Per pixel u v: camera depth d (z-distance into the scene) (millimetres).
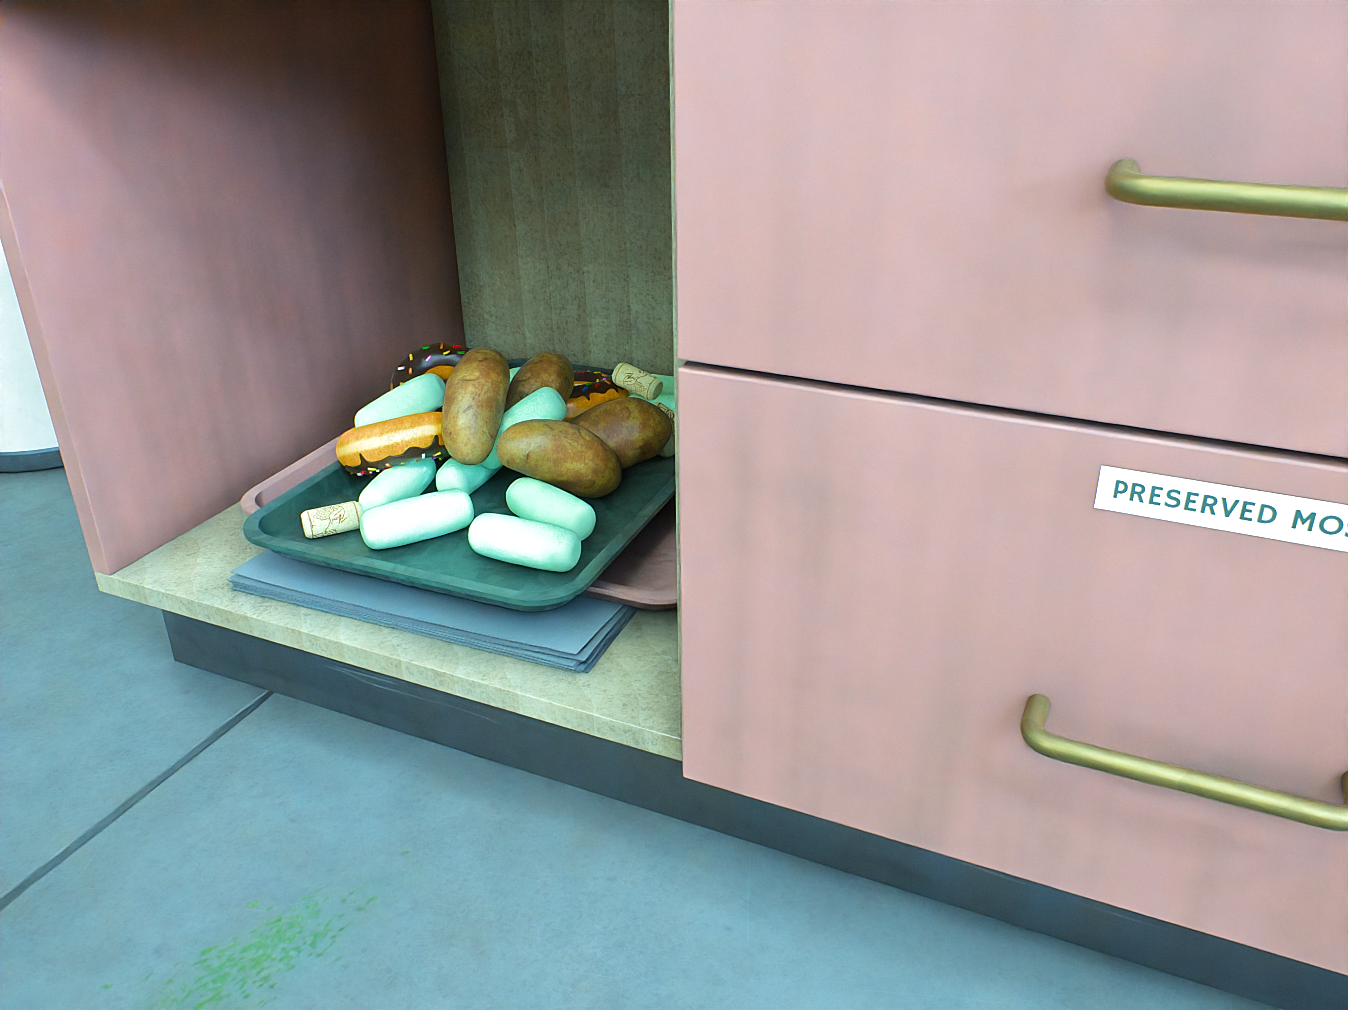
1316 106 418
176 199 893
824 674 621
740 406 572
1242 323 459
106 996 688
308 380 1065
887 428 544
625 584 854
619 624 821
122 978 700
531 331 1243
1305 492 476
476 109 1156
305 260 1033
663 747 723
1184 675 533
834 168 502
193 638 974
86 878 774
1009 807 606
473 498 935
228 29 909
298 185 1009
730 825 798
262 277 990
